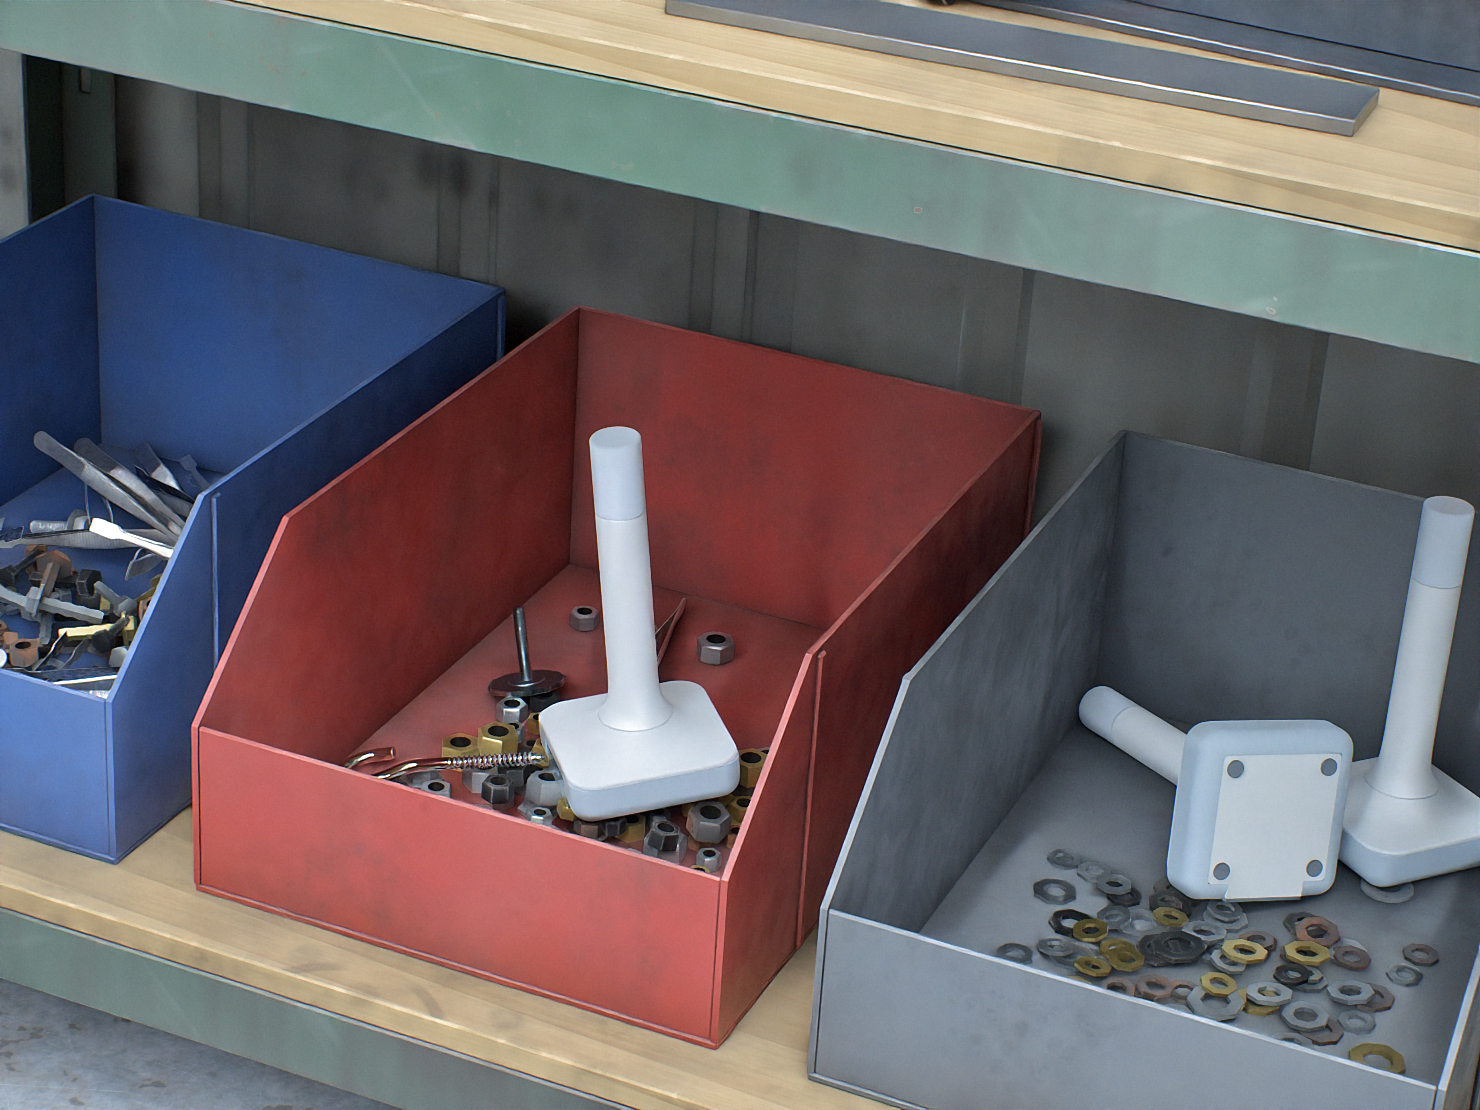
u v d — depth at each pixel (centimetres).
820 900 142.9
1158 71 112.9
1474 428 158.6
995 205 110.4
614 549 142.4
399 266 169.3
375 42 117.9
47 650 159.6
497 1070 134.9
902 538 163.3
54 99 180.8
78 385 178.5
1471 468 159.5
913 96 110.9
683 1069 133.3
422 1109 137.5
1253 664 157.9
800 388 162.3
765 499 165.7
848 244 168.6
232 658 140.6
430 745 154.5
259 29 119.8
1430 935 144.9
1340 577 154.2
